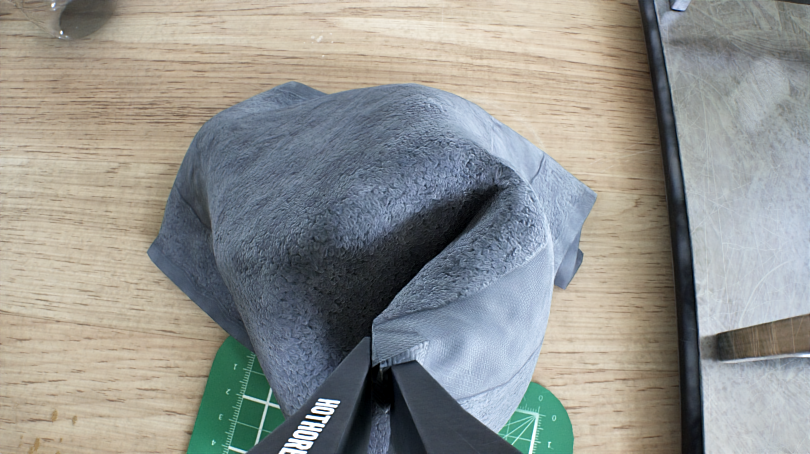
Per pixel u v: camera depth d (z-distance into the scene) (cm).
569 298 24.8
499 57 29.3
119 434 22.5
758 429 20.2
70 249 25.4
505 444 7.6
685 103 25.5
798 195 23.8
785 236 23.1
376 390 10.8
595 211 26.2
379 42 29.6
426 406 8.8
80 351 23.7
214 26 30.1
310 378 14.5
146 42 29.8
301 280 14.1
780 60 26.6
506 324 12.5
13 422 22.5
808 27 27.5
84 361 23.5
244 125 20.7
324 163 15.5
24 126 27.9
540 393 23.1
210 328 24.2
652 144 27.5
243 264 14.9
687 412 21.2
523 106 28.2
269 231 14.7
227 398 22.9
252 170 17.8
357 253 14.1
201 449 22.1
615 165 27.1
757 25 27.4
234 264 15.3
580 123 27.9
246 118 21.3
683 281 22.9
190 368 23.6
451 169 13.9
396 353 10.6
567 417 22.7
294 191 15.3
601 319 24.4
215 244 16.9
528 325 13.1
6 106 28.4
